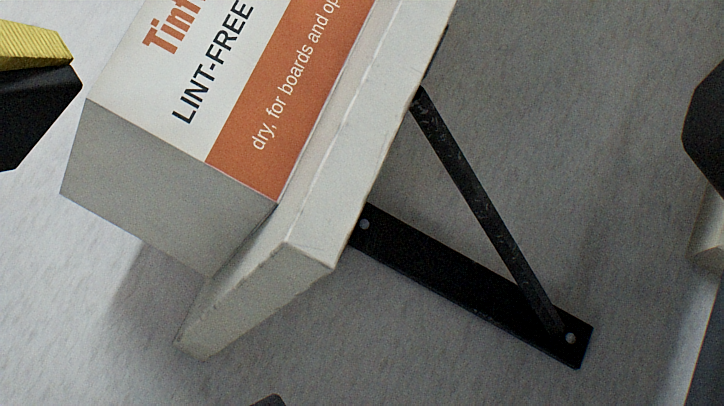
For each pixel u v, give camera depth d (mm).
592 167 646
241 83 436
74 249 575
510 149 641
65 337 558
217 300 452
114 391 552
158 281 576
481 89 652
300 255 351
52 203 582
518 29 672
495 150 639
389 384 577
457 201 623
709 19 700
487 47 664
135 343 562
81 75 612
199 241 490
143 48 434
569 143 649
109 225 583
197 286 579
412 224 613
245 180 420
